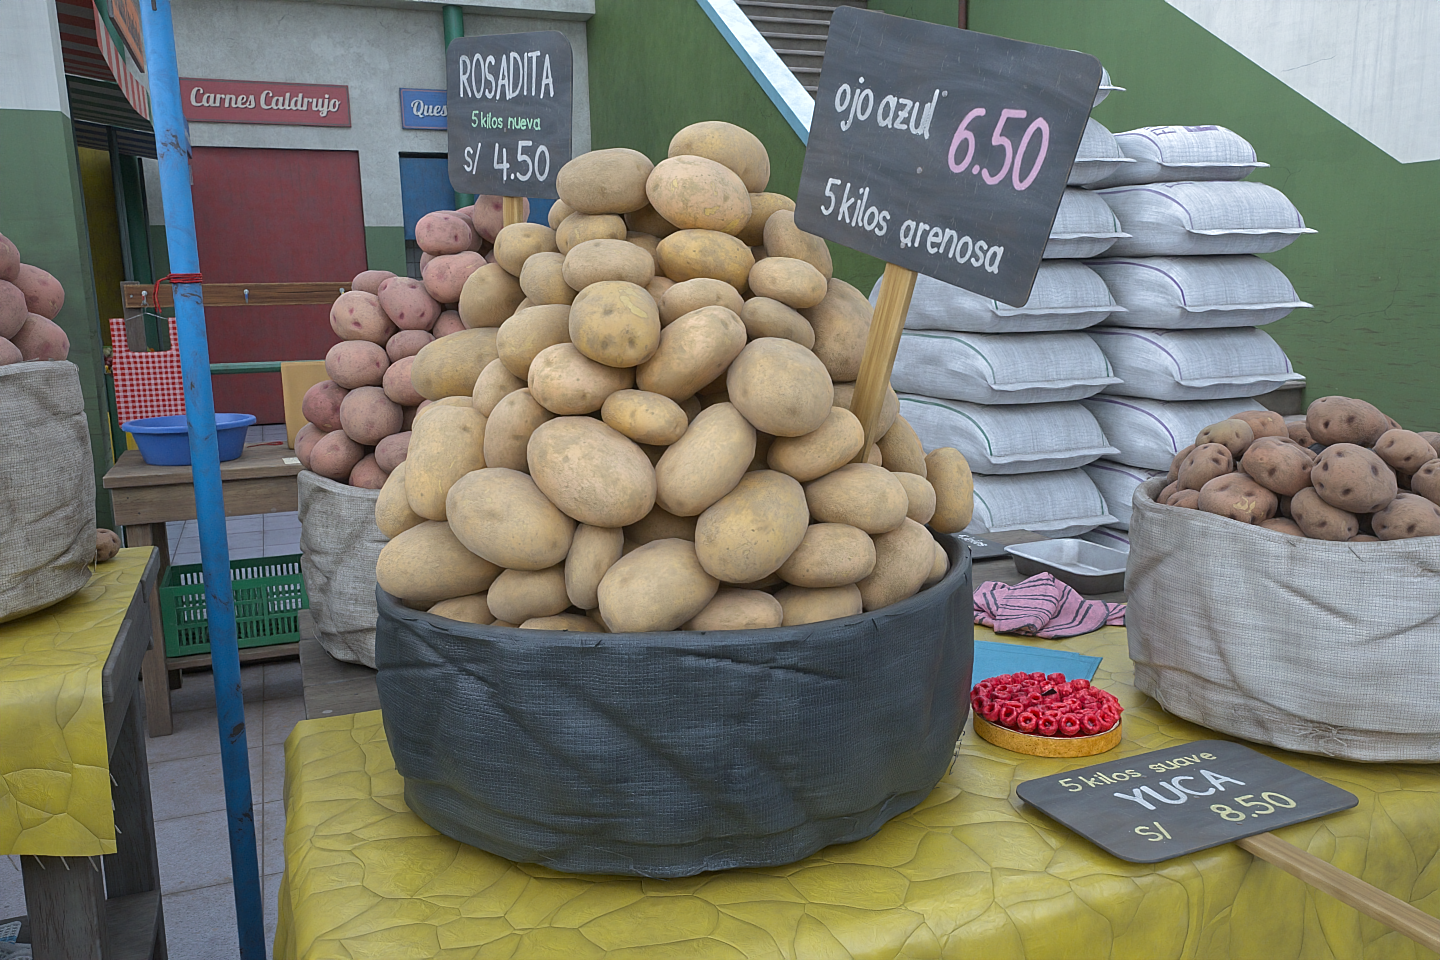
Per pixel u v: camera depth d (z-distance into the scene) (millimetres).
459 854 1024
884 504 990
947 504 1173
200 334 1751
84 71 5686
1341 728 1145
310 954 889
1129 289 3969
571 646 902
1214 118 7622
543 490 940
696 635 903
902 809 1051
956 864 991
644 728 908
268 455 3604
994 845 1022
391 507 1038
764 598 953
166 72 1675
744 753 924
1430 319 6344
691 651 899
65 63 5450
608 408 961
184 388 1763
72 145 3762
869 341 1019
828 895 947
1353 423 1229
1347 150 6732
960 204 931
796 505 942
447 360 1110
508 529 920
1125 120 8385
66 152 3624
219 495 1802
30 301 1376
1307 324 7076
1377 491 1125
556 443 934
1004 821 1066
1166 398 3924
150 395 3678
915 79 941
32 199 3610
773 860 958
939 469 1176
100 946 1216
